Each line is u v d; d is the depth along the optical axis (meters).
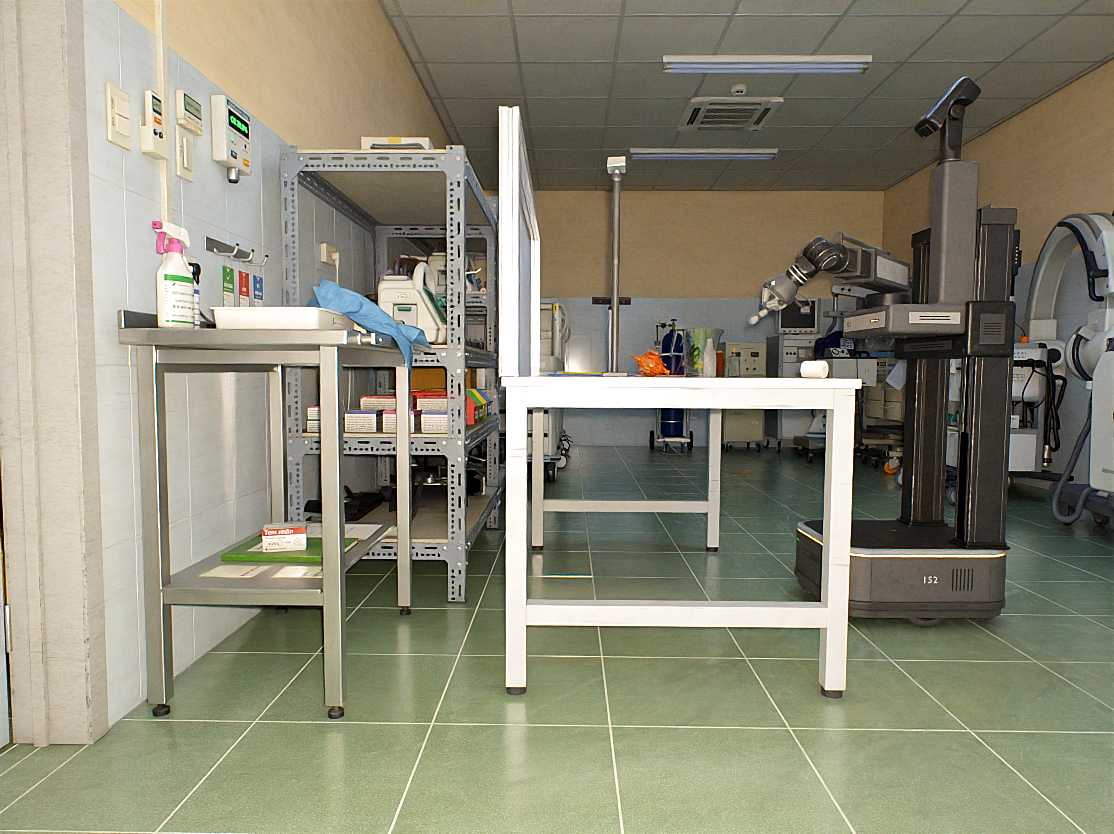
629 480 5.385
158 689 1.660
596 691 1.812
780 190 7.726
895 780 1.422
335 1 3.130
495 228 3.459
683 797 1.361
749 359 7.289
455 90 5.048
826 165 6.805
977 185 2.202
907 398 2.648
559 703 1.745
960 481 2.308
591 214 7.795
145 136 1.711
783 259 7.795
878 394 6.632
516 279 1.711
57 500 1.505
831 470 1.748
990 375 2.235
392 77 4.141
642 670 1.942
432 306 2.599
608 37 4.237
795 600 2.551
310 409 2.512
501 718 1.668
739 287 7.822
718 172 7.061
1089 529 3.760
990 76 4.757
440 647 2.096
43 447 1.498
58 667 1.529
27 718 1.537
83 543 1.510
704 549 3.283
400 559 2.355
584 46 4.355
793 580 2.798
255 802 1.337
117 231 1.629
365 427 2.515
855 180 7.325
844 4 3.844
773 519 3.971
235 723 1.637
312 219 2.864
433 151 2.402
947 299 2.222
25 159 1.458
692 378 1.722
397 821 1.283
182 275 1.613
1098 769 1.466
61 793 1.362
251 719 1.656
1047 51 4.386
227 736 1.578
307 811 1.311
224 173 2.132
